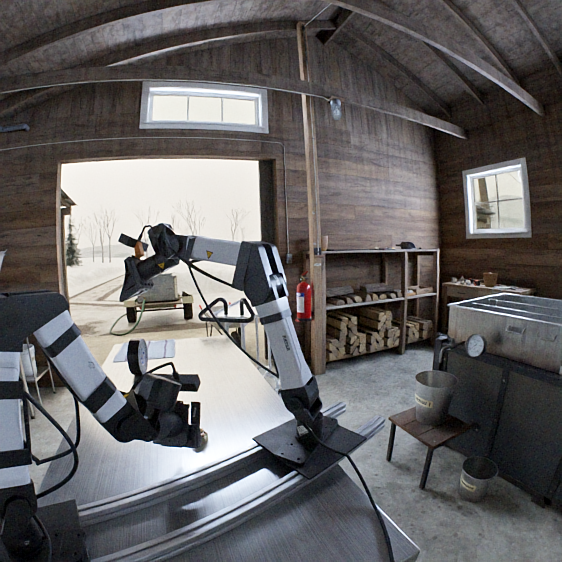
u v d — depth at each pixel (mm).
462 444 1491
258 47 3068
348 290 3435
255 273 616
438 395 1403
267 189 3426
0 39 1302
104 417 383
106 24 1698
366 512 435
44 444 1660
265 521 435
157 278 5493
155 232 766
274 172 3326
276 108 3207
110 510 405
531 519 855
